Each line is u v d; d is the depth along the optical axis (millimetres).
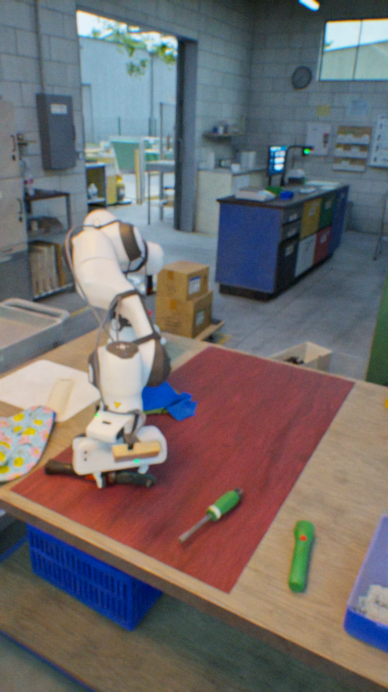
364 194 8062
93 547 998
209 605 889
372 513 1091
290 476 1194
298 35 7706
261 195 4605
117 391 1019
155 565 946
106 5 5148
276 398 1531
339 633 831
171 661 1393
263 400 1517
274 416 1436
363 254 6821
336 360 3714
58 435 1321
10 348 1736
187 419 1407
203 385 1591
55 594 1577
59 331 1938
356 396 1563
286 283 5104
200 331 3720
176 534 1015
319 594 899
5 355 1723
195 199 7652
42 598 1563
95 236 1224
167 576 924
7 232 3937
